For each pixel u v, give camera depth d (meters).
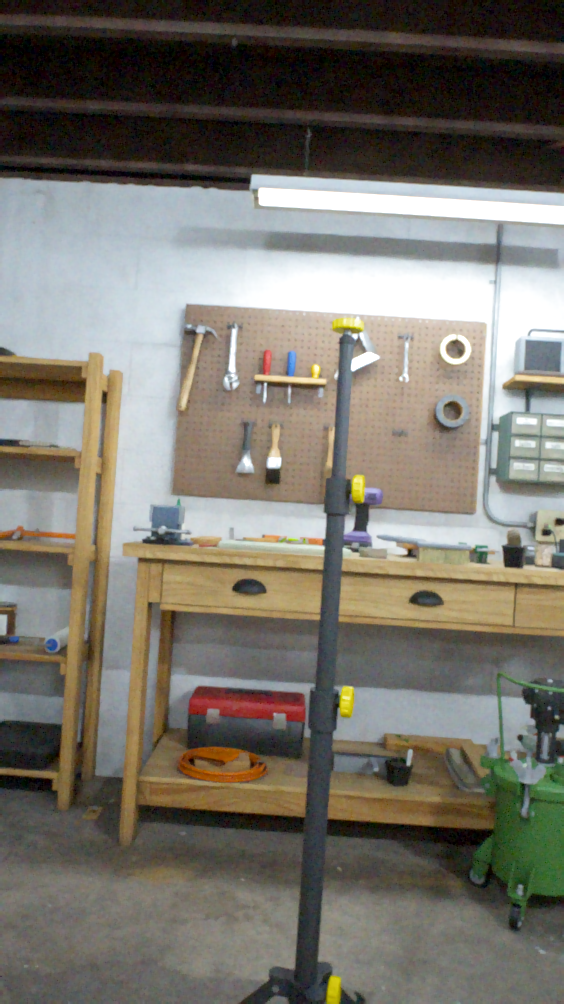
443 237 2.850
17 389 2.843
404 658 2.814
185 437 2.823
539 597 2.233
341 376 0.993
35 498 2.856
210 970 1.647
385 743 2.735
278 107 2.390
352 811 2.268
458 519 2.823
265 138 2.799
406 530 2.826
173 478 2.820
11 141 2.816
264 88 2.392
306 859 0.975
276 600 2.247
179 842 2.292
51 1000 1.505
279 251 2.860
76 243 2.875
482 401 2.812
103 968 1.626
